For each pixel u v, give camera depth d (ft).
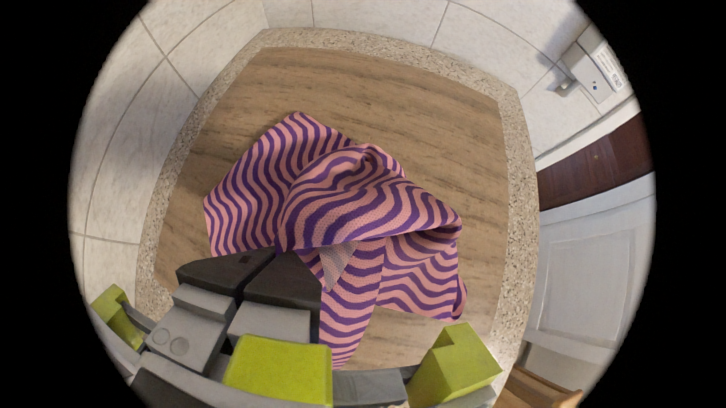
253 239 0.547
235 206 0.554
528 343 3.052
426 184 0.638
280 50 0.779
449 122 0.719
